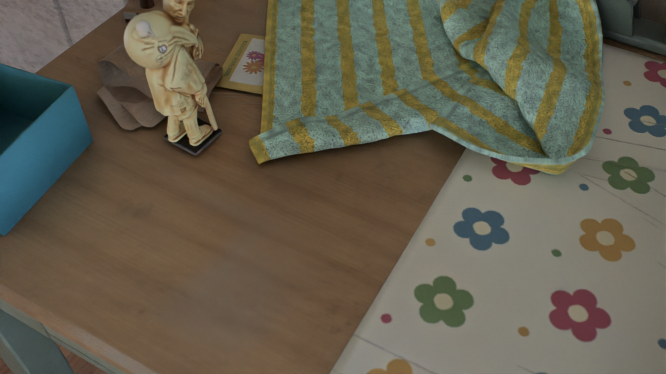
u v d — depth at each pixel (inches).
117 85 22.94
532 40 25.33
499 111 22.34
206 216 20.03
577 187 20.93
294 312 17.89
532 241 19.52
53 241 19.37
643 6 27.68
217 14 26.93
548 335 17.49
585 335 17.50
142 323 17.62
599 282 18.60
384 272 18.76
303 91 23.35
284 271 18.75
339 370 16.79
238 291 18.30
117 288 18.33
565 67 23.24
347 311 17.92
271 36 25.47
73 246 19.25
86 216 19.99
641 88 24.13
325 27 26.08
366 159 21.66
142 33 17.69
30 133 19.18
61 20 34.96
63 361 29.35
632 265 18.99
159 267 18.80
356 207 20.32
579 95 22.46
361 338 17.38
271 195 20.61
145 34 17.75
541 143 21.27
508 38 23.43
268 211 20.18
